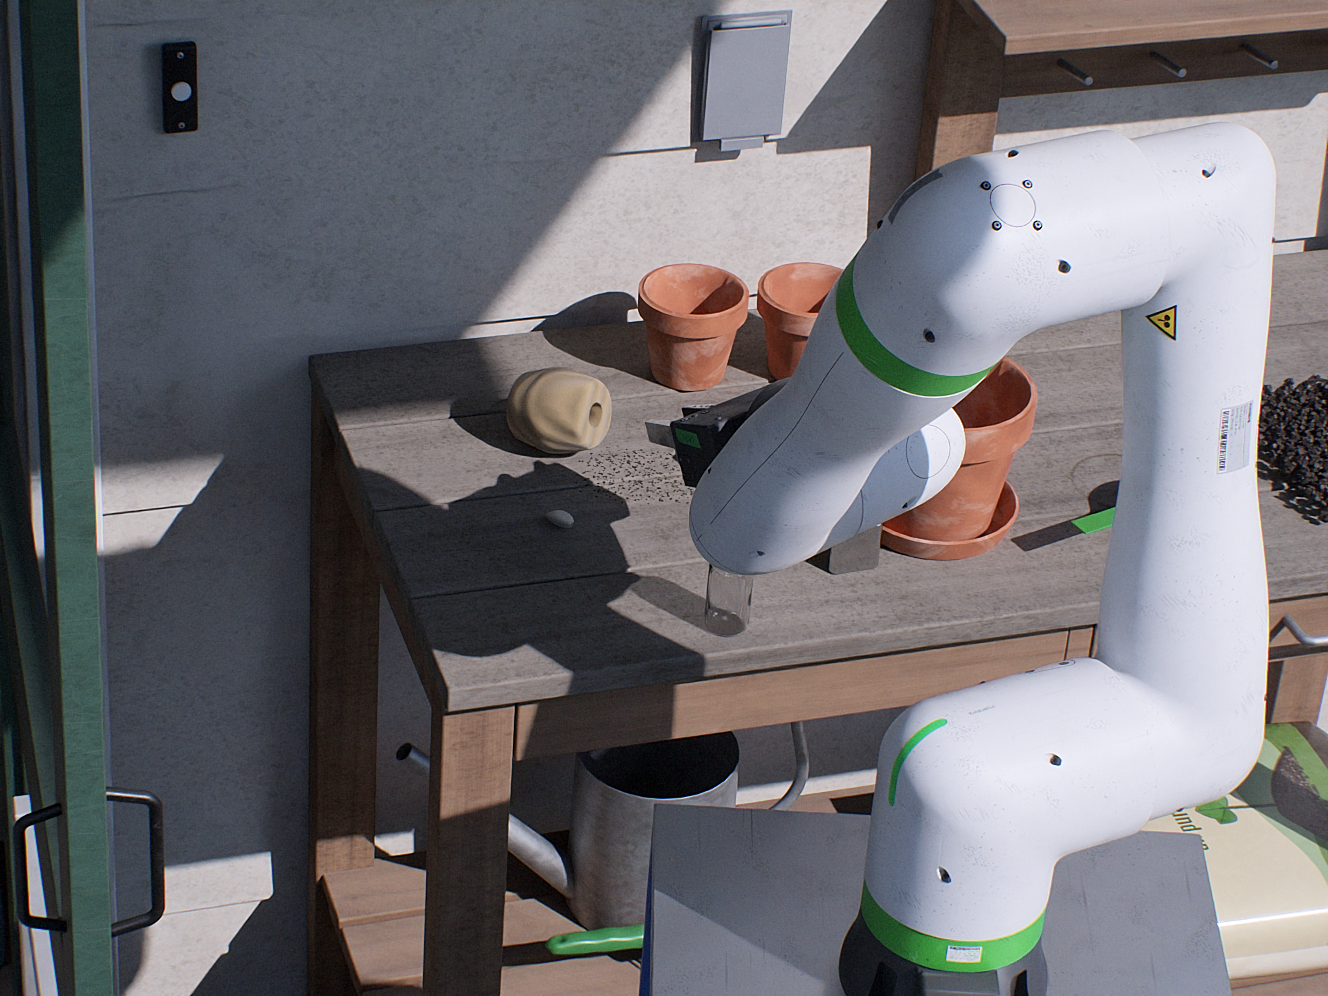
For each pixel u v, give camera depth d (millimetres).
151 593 3342
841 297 2273
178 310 3169
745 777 3723
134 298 3148
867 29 3230
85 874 2295
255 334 3207
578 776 3424
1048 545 3025
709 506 2543
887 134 3309
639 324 3311
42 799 2602
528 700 2819
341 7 3041
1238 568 2350
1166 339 2282
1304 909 3440
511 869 3565
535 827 3668
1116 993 2472
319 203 3157
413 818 3611
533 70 3143
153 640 3371
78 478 2115
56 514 2126
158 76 3031
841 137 3295
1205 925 2543
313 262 3187
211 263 3154
